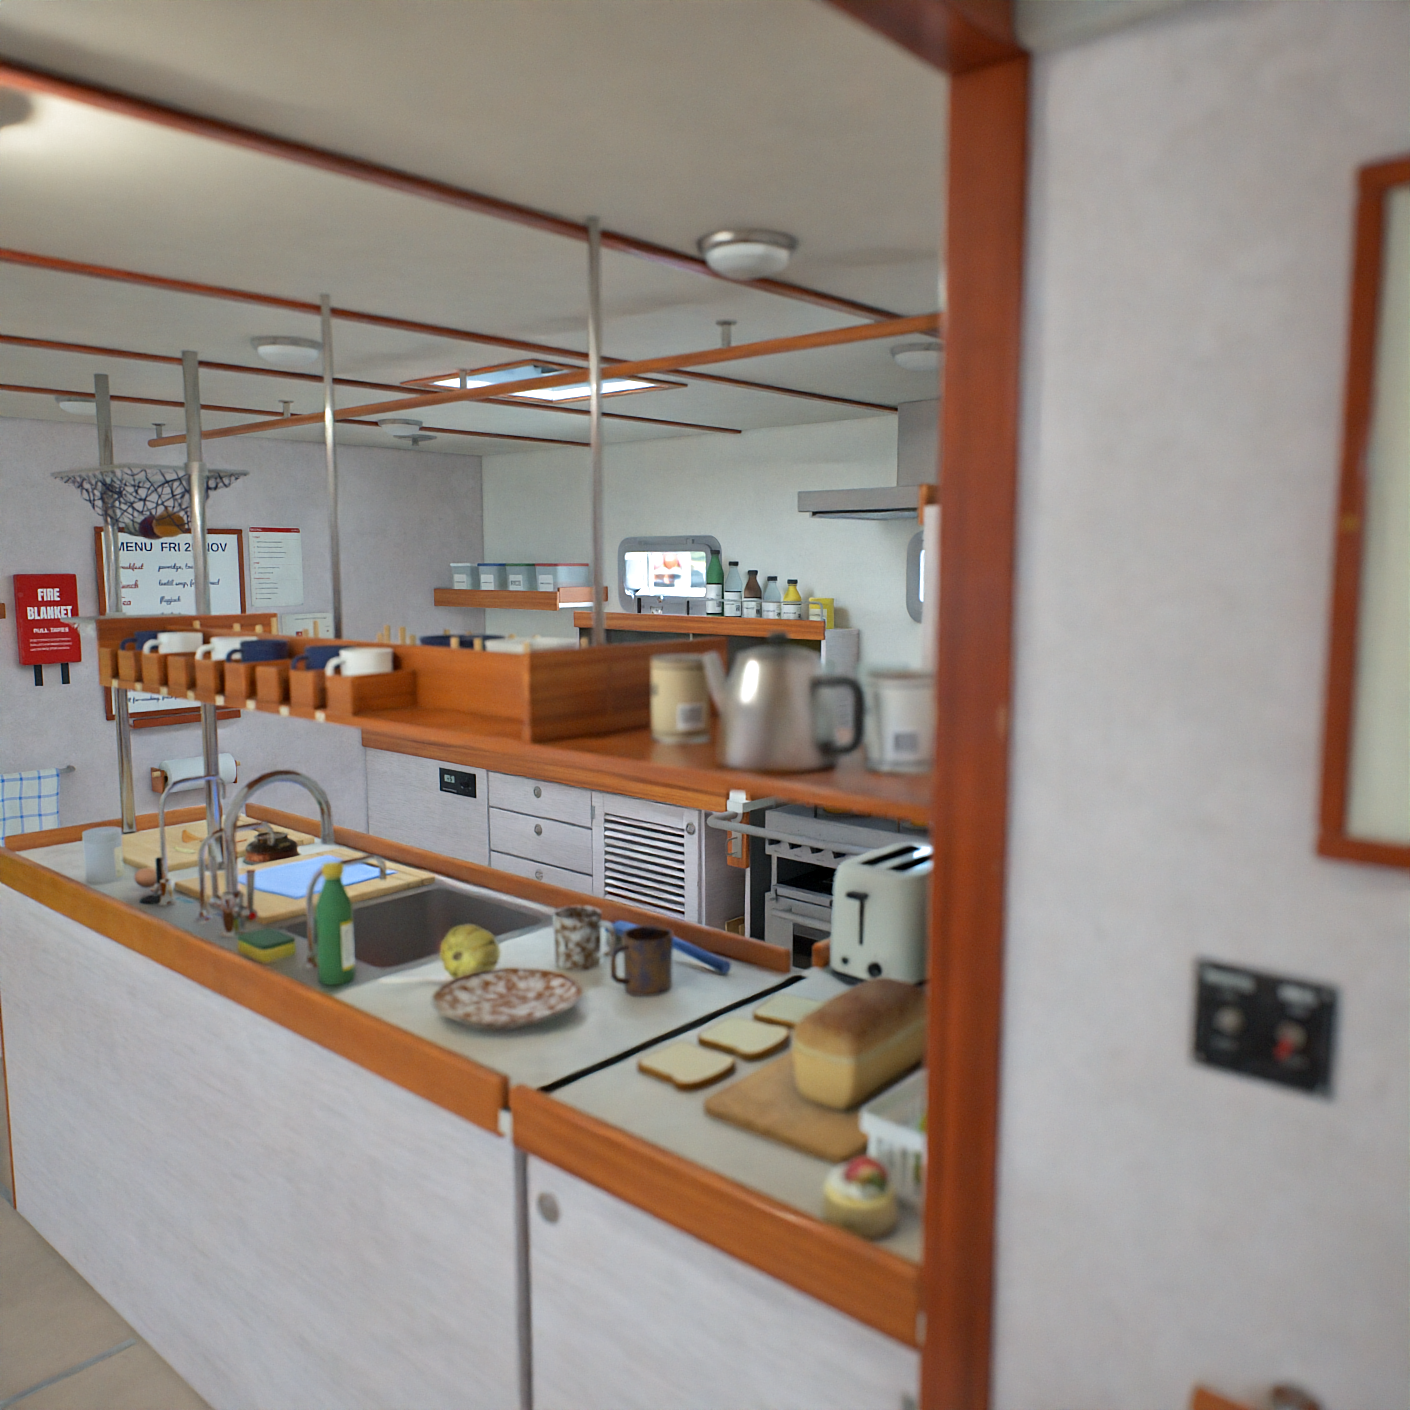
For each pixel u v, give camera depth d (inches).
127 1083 92.56
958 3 32.94
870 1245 44.37
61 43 40.59
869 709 51.89
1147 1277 37.44
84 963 96.34
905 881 73.90
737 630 153.79
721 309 83.61
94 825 116.55
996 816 39.00
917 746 51.05
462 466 195.55
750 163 52.95
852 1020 57.64
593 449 62.52
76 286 76.30
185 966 81.65
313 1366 76.07
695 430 160.77
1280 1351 34.88
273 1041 75.68
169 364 106.42
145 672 89.55
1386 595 30.92
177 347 98.01
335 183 55.64
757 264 65.03
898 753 51.02
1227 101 32.74
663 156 52.01
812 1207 49.86
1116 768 36.60
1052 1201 39.43
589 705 62.79
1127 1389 38.24
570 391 127.63
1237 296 33.02
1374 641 31.20
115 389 121.73
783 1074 61.34
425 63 42.27
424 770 175.48
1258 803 33.88
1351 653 31.36
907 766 51.06
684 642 68.06
